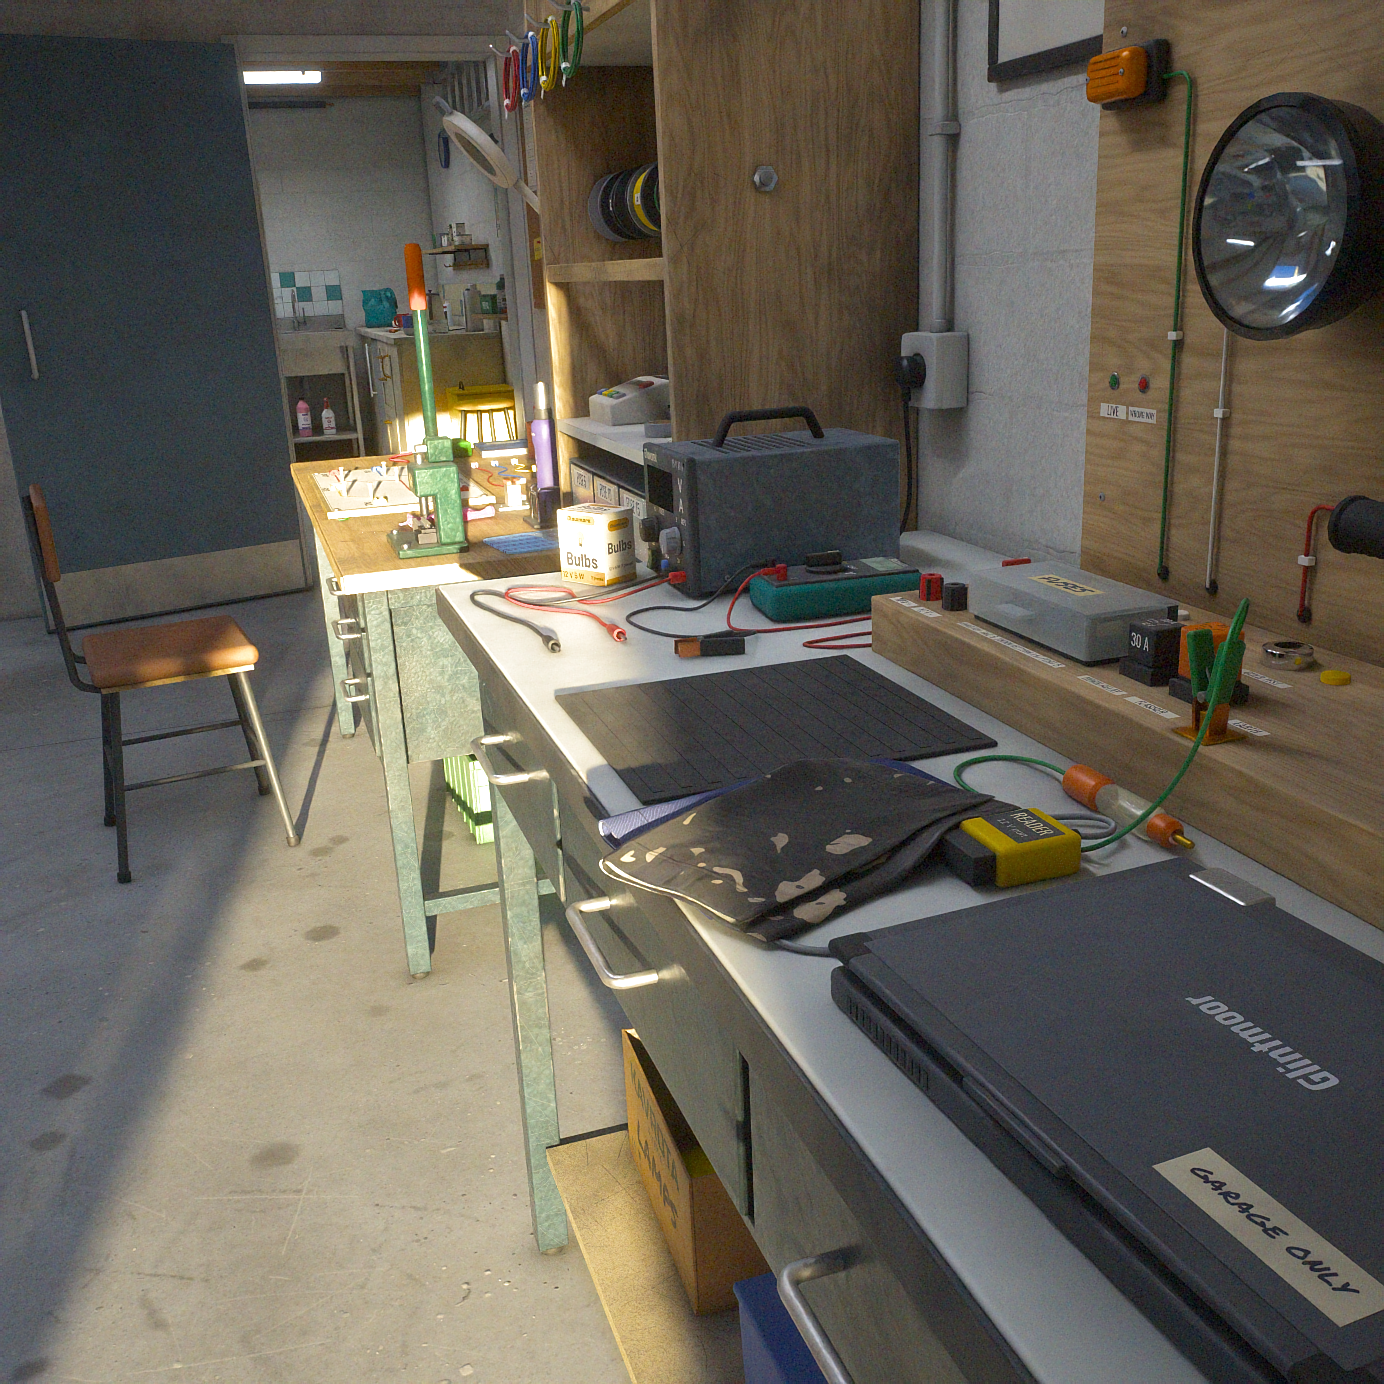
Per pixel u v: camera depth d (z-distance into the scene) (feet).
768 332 5.247
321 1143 6.571
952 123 4.923
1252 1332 1.276
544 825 4.029
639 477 6.371
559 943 8.412
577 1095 6.853
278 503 17.885
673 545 4.600
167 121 16.104
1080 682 2.999
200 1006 7.880
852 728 3.233
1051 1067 1.694
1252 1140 1.539
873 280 5.325
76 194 15.755
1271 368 3.197
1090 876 2.445
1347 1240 1.379
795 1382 3.796
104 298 16.171
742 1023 2.115
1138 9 3.460
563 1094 6.867
